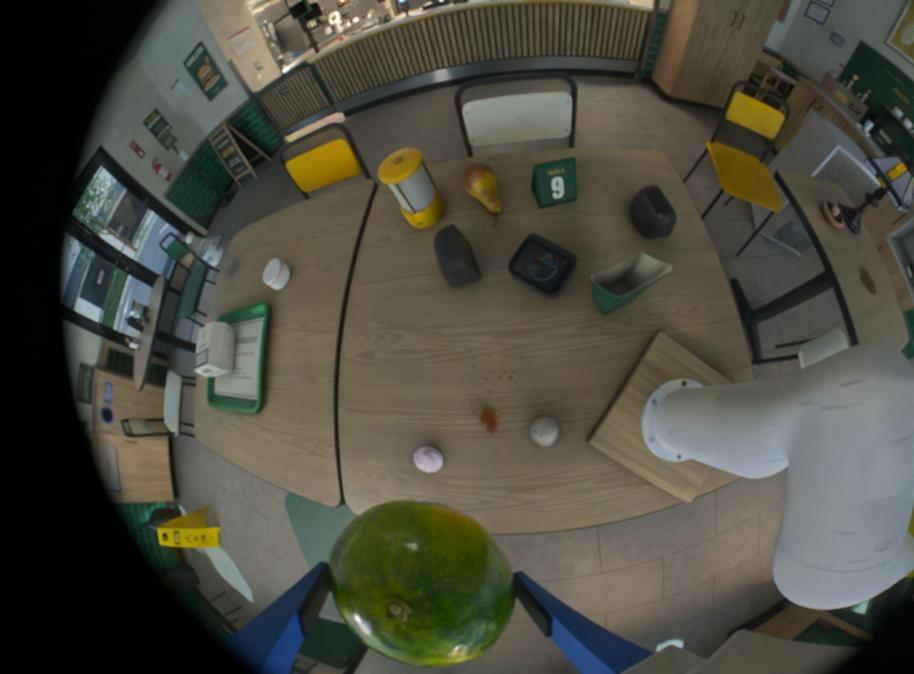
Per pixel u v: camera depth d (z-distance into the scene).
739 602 0.467
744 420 0.146
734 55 1.393
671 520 0.780
